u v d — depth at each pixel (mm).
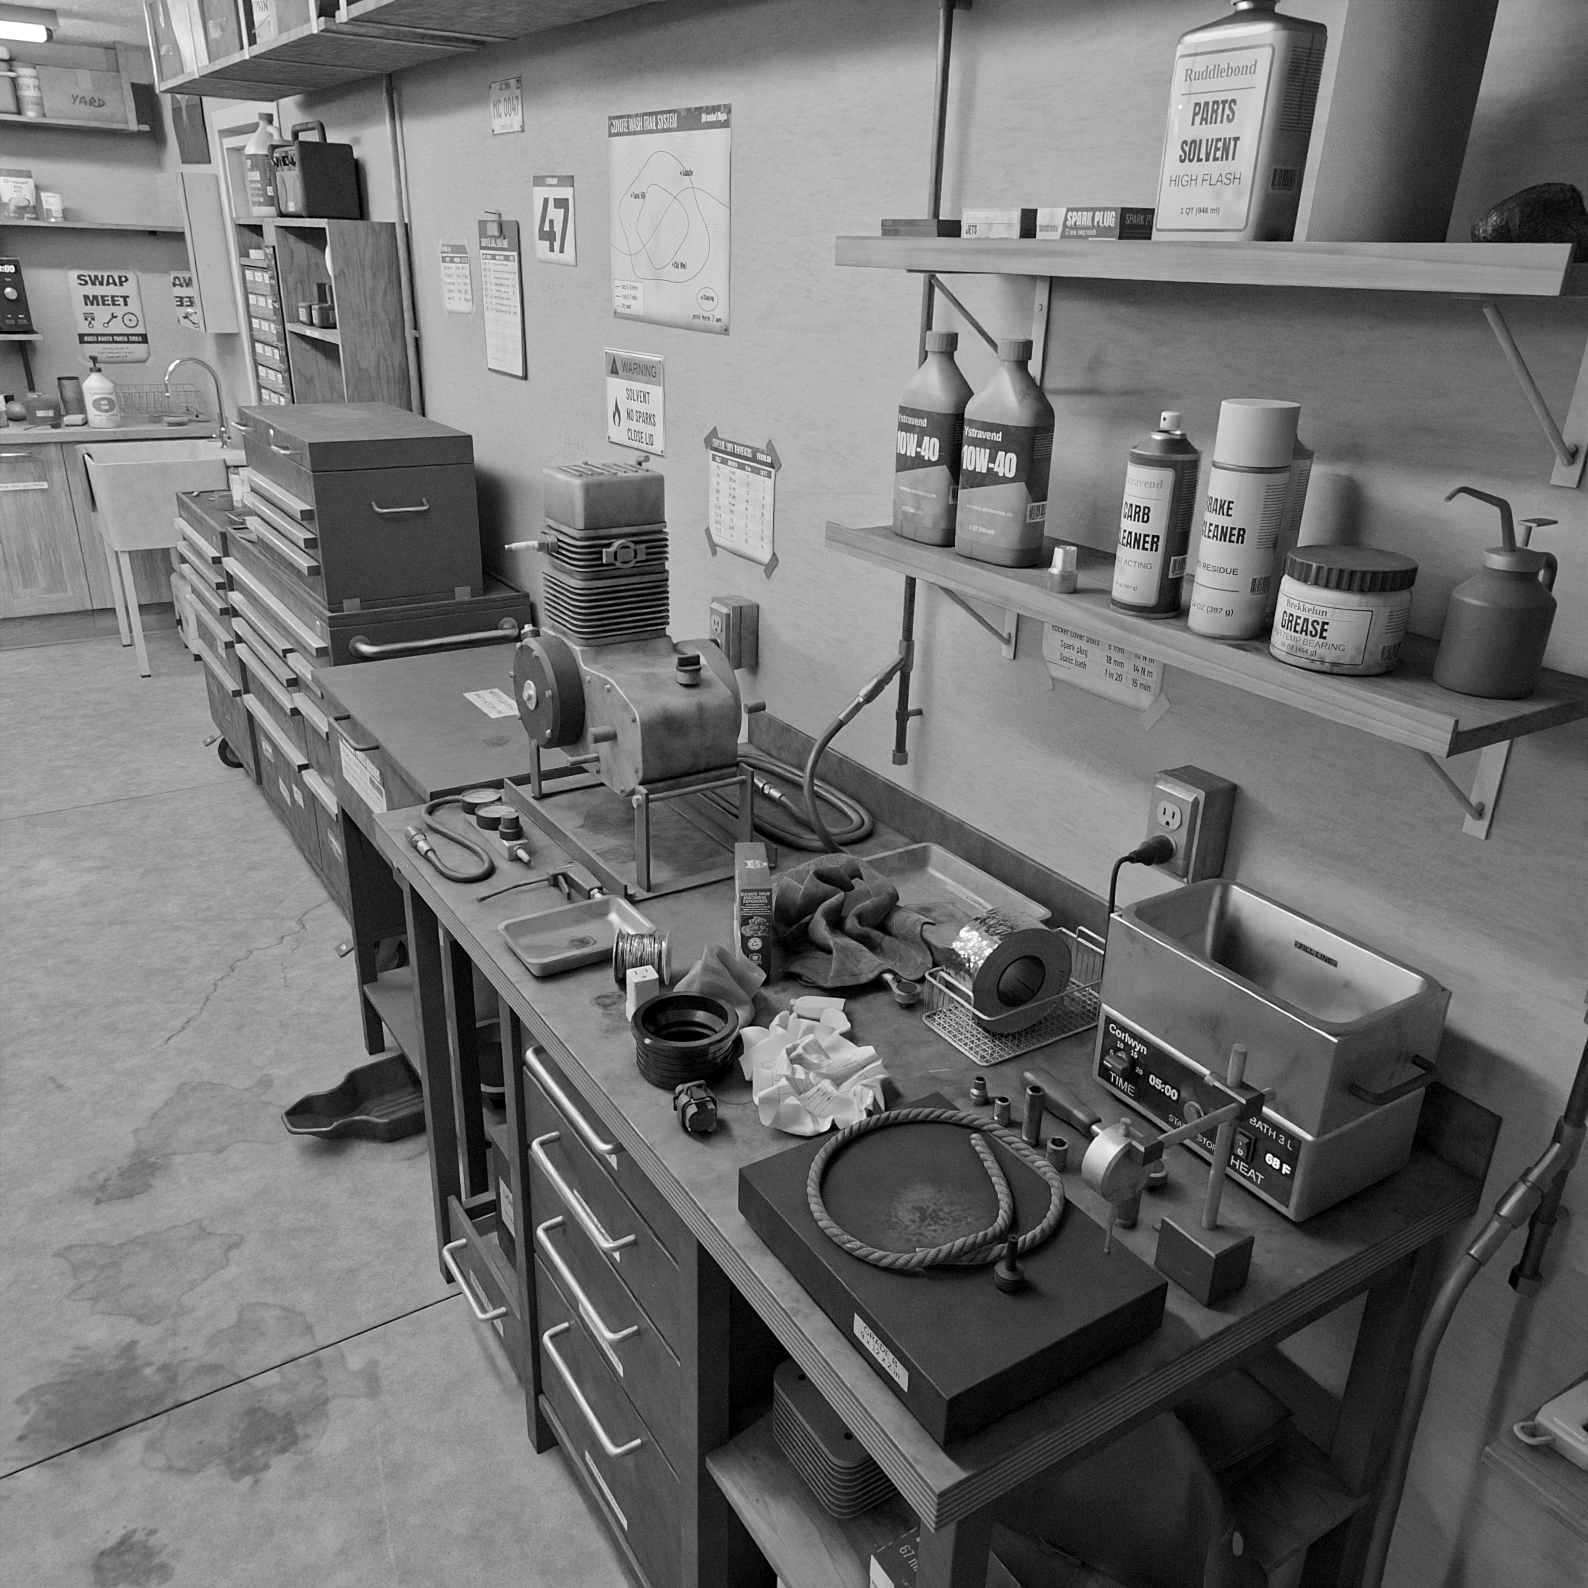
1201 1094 1267
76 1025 3082
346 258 3315
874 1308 1034
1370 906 1345
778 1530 1365
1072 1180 1269
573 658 1873
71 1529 1907
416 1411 2100
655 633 1920
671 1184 1275
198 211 5024
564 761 2242
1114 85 1422
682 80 2144
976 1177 1182
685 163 2177
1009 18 1530
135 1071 2920
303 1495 1960
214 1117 2775
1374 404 1238
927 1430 998
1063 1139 1283
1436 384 1186
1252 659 1115
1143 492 1231
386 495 2846
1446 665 1078
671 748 1767
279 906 3641
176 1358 2189
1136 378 1470
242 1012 3147
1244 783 1449
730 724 1808
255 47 2888
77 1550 1877
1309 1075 1154
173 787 4393
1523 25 1075
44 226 5741
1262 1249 1189
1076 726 1654
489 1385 2149
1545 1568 1328
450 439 2879
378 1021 2973
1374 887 1336
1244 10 1094
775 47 1917
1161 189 1178
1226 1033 1225
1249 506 1158
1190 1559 1343
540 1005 1532
